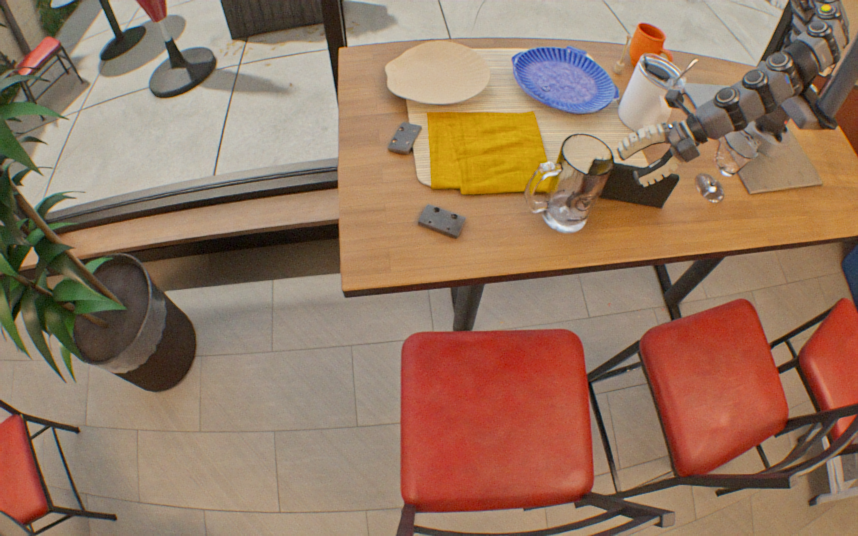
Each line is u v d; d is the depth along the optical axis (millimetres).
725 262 1905
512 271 708
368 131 840
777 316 1769
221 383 1677
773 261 1907
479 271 708
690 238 736
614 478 1172
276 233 1869
